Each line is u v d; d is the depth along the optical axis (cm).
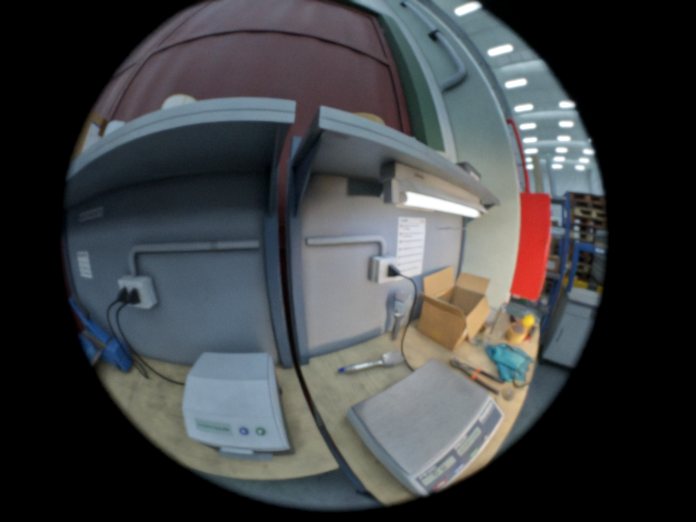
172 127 9.0
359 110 58.3
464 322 39.0
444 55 51.1
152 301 22.8
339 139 21.8
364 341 55.4
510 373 16.7
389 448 10.0
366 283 51.9
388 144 20.1
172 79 20.5
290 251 37.9
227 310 35.0
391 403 21.4
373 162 31.4
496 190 58.7
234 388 17.5
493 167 57.5
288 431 16.7
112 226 15.8
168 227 26.8
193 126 12.0
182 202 28.0
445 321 46.2
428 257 65.2
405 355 45.0
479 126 57.5
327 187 43.1
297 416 23.1
